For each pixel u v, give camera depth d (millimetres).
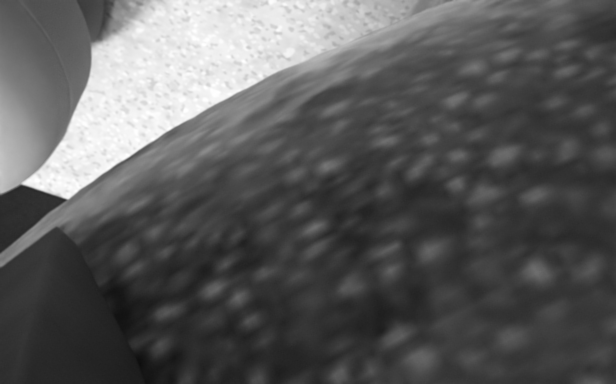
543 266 85
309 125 97
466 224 87
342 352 86
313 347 86
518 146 89
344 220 90
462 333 84
